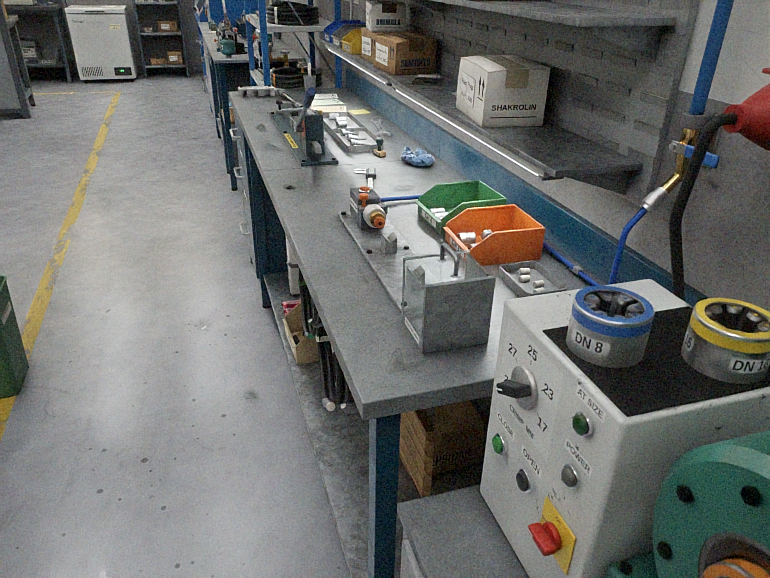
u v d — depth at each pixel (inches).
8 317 88.63
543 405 28.42
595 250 49.48
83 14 287.83
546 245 53.90
